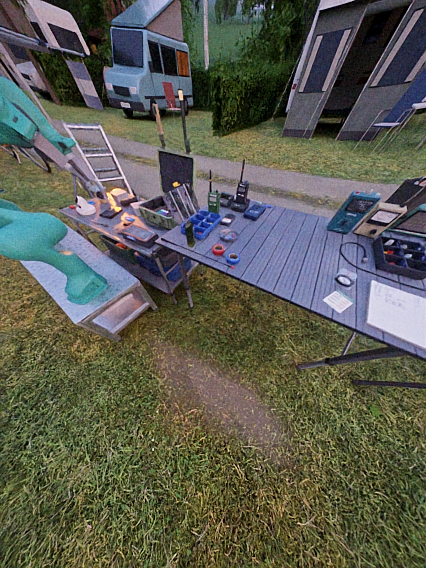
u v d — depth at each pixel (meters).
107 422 0.825
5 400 0.885
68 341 1.079
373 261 0.583
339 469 0.750
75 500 0.673
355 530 0.668
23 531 0.663
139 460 0.747
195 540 0.637
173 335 1.114
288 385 0.934
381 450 0.796
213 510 0.672
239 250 0.612
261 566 0.616
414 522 0.694
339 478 0.733
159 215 0.841
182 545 0.632
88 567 0.618
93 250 1.068
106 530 0.651
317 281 0.517
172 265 1.092
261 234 0.685
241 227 0.718
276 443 0.785
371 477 0.738
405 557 0.652
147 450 0.765
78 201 0.938
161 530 0.628
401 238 0.673
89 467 0.738
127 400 0.880
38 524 0.668
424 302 0.462
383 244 0.595
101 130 1.992
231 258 0.581
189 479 0.715
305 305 0.457
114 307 1.061
